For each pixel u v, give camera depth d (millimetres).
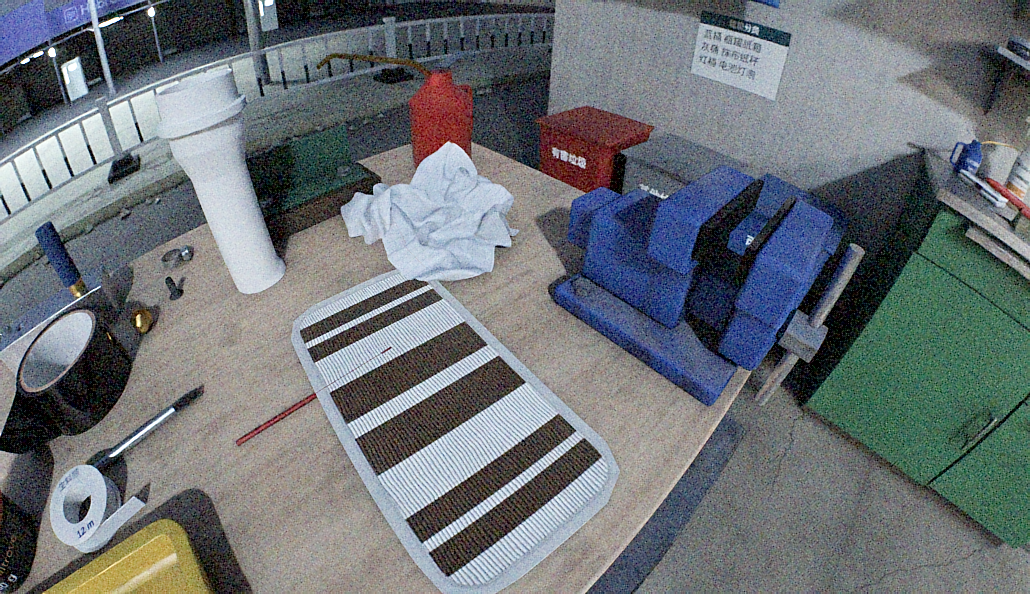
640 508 197
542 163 1663
